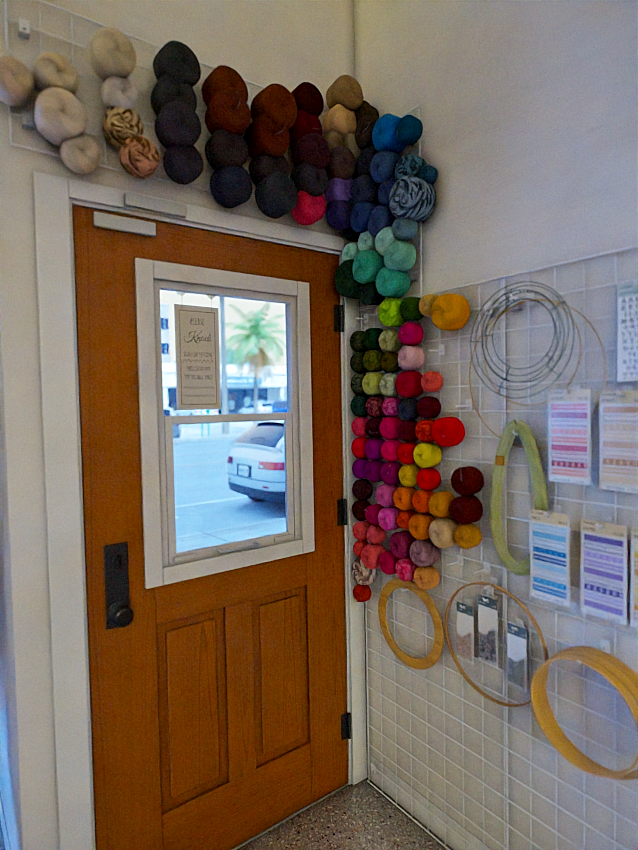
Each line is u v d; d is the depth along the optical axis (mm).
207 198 1657
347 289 1875
